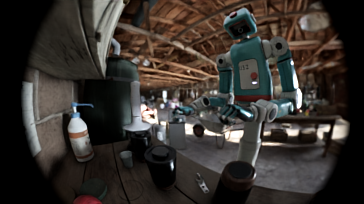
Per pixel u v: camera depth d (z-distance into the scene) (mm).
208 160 1390
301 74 2683
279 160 883
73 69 151
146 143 297
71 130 165
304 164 486
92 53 121
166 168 173
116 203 94
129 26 1165
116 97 506
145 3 810
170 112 1906
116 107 504
